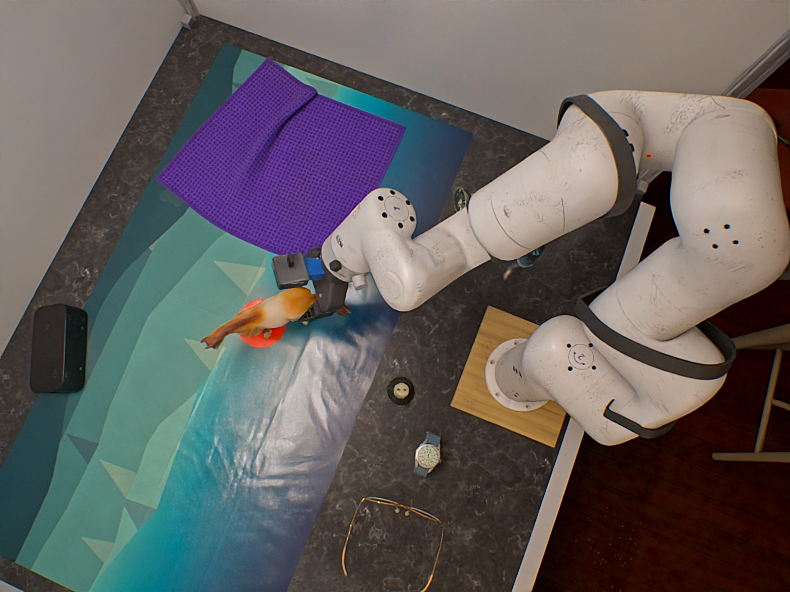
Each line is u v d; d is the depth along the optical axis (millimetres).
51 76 857
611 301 597
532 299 1012
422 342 995
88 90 946
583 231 1040
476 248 716
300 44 1099
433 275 678
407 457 953
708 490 1759
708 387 570
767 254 436
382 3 895
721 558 1716
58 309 954
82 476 942
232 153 1066
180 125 1081
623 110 521
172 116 1086
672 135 537
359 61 1076
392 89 1100
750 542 1726
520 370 774
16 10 754
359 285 753
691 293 516
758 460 1590
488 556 920
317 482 943
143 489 939
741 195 422
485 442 959
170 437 957
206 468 947
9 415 964
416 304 675
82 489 938
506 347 975
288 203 1045
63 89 891
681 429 1799
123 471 945
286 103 1087
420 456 900
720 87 782
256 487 940
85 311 1000
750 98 1364
